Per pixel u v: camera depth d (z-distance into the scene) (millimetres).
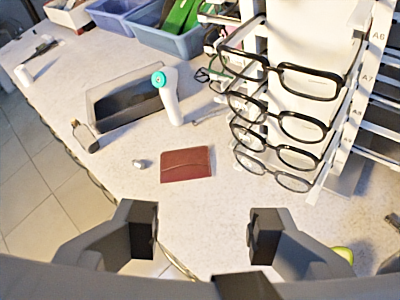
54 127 720
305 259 81
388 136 345
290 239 87
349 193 425
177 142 597
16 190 1736
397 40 503
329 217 428
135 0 1129
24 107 2391
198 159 546
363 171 465
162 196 519
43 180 1744
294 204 457
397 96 559
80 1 1077
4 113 2422
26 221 1553
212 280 64
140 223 90
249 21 311
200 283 58
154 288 55
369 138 482
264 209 102
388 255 364
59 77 895
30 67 1016
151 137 621
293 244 86
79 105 759
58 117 746
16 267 54
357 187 449
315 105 373
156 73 516
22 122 2239
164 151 577
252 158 384
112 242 84
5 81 2559
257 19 319
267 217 97
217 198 495
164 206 504
